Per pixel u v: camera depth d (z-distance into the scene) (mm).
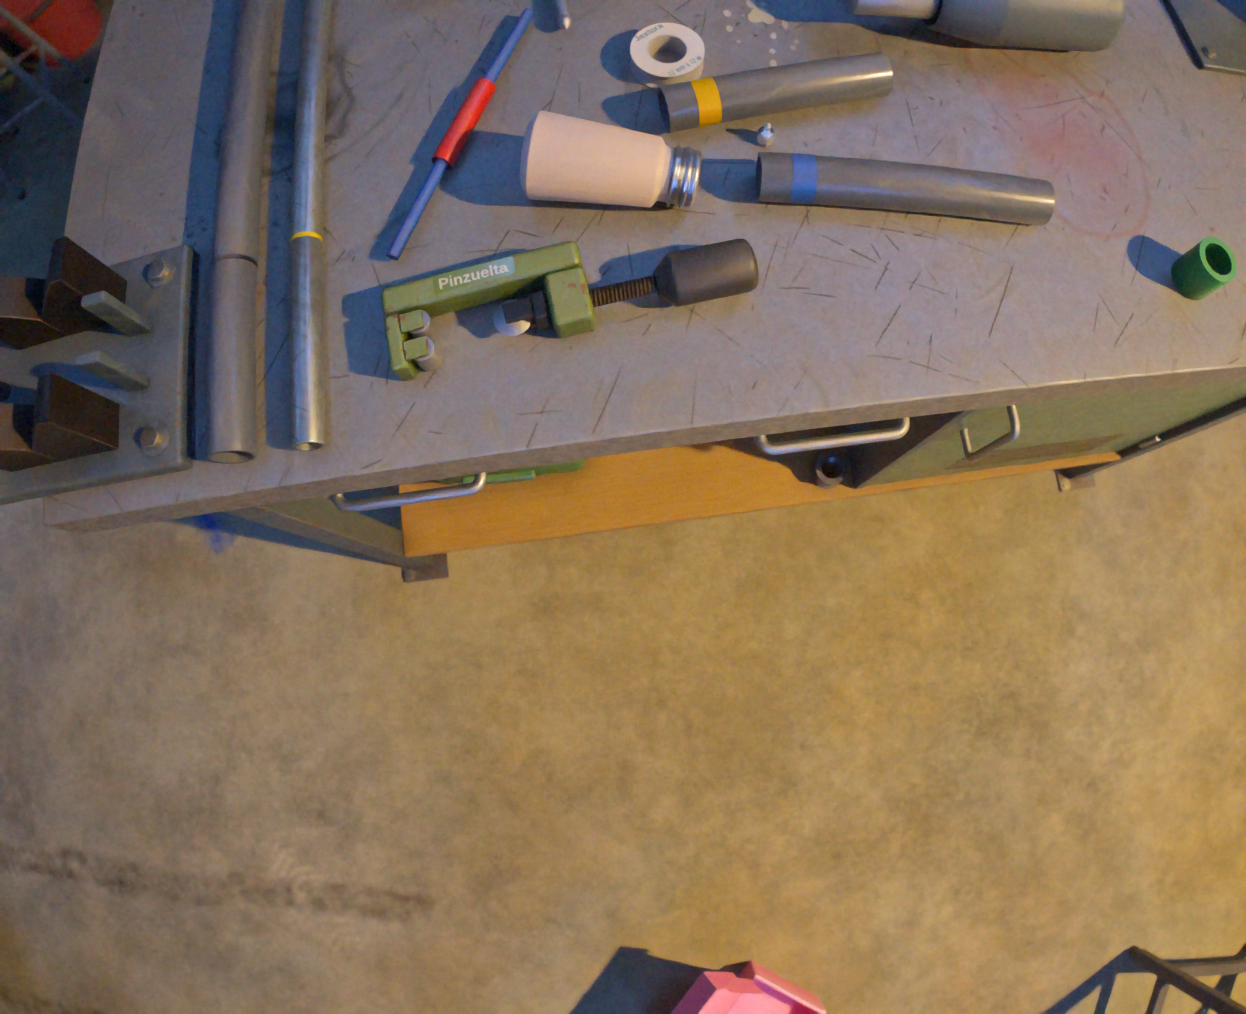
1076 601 1299
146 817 1276
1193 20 504
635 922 1234
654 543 1337
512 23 516
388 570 1341
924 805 1251
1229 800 1223
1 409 410
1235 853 1205
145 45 530
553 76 506
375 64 513
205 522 1363
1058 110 496
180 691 1314
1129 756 1249
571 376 470
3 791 1285
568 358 471
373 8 523
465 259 484
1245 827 1212
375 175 497
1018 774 1253
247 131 477
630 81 504
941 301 472
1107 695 1269
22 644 1334
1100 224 480
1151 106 497
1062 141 491
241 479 465
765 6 513
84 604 1344
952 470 1104
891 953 1210
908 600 1309
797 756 1273
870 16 511
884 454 988
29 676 1323
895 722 1277
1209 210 481
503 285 456
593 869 1251
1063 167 487
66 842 1268
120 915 1244
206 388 476
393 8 522
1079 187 485
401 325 450
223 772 1289
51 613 1343
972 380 463
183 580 1347
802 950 1217
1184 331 466
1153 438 1037
